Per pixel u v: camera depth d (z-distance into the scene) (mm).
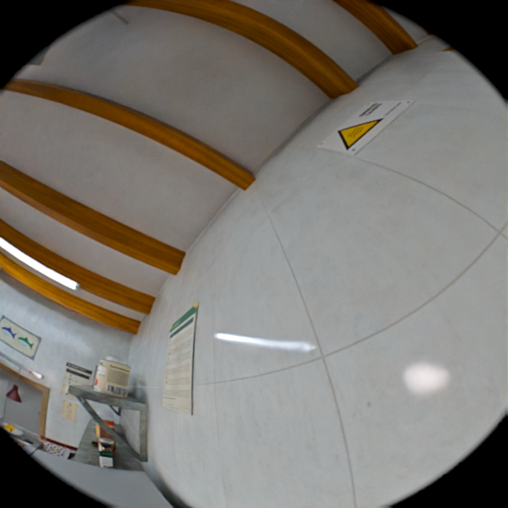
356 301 143
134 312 1350
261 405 151
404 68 140
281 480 61
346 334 134
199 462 134
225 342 269
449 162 90
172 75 338
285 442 100
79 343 1163
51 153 397
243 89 424
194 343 354
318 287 187
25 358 578
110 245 677
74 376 883
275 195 384
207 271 496
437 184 104
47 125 286
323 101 460
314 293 187
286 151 480
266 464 87
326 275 185
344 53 262
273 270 265
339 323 145
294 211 294
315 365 139
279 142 596
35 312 946
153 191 681
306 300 191
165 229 828
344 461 52
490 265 50
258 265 304
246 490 62
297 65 327
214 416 188
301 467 67
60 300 993
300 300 198
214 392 221
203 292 447
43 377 613
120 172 585
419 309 92
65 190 556
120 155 532
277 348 186
